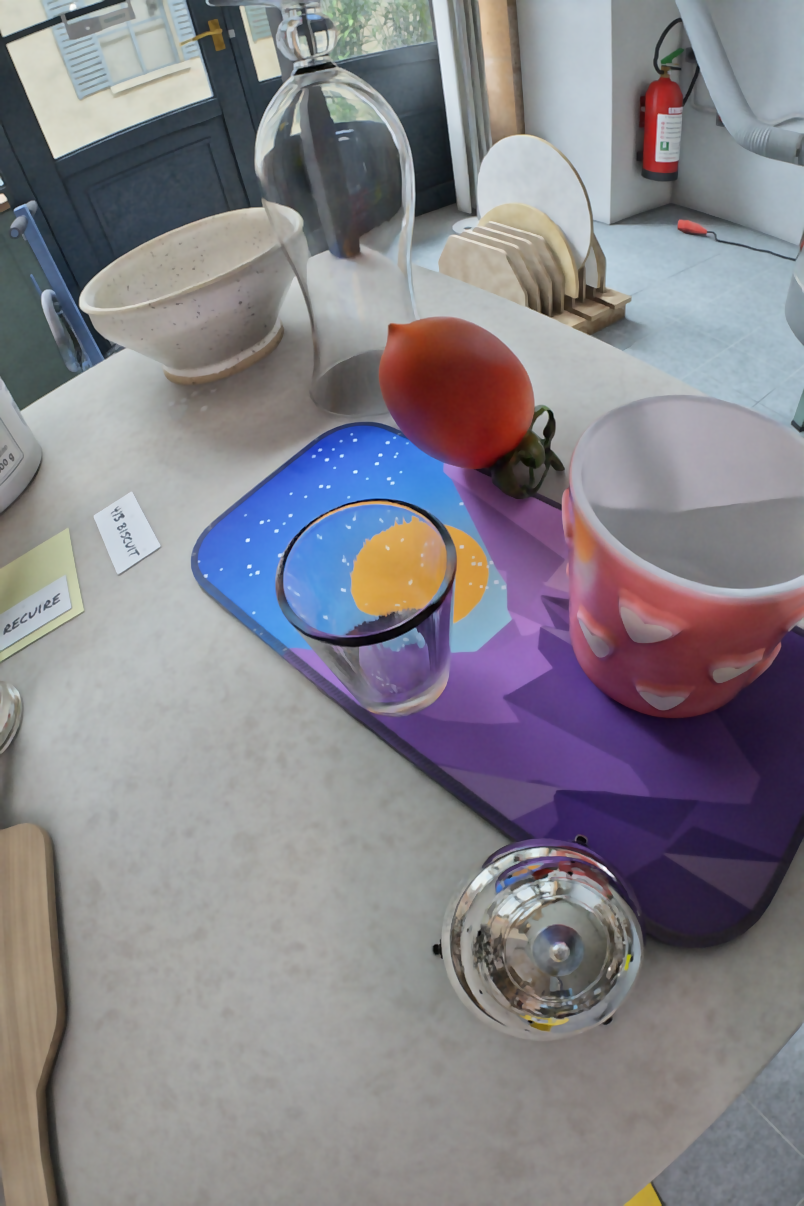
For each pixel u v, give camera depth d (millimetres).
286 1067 136
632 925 67
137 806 192
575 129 2113
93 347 1433
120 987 154
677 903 146
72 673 233
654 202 2394
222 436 317
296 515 263
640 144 2114
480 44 1929
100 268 1954
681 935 141
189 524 277
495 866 129
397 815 180
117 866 179
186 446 318
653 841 159
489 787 177
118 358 411
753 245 2099
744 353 1610
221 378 358
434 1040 137
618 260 2084
